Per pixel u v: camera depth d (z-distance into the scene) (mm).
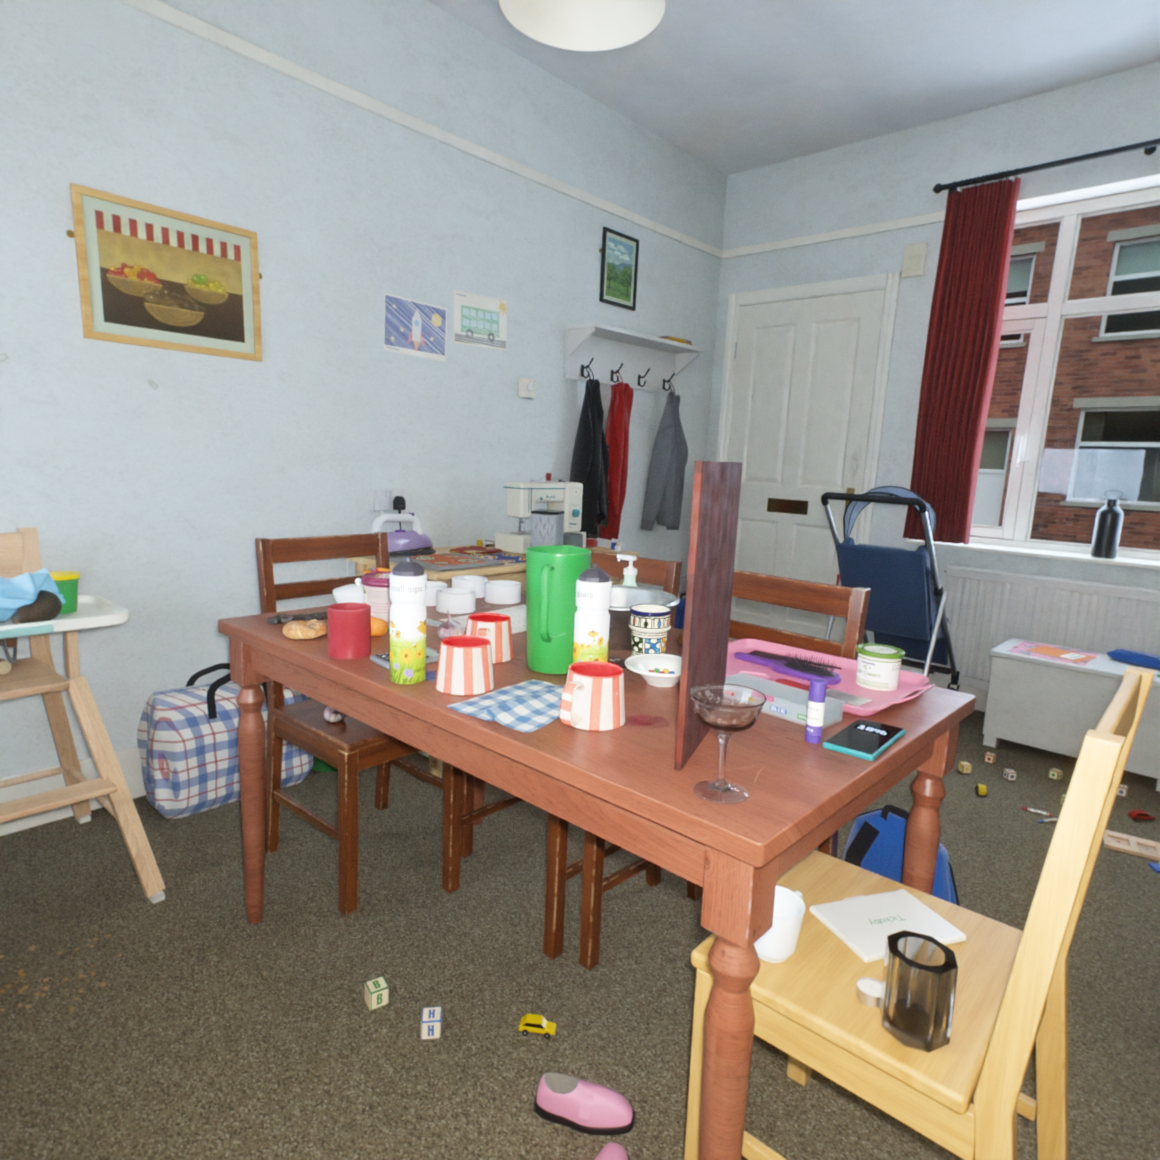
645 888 2070
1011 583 3521
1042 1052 1180
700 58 3153
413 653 1319
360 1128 1327
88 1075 1423
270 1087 1403
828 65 3176
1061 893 810
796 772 1024
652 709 1250
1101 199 3385
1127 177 3202
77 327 2190
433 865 2138
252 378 2562
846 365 4036
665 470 4149
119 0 2159
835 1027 985
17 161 2051
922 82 3294
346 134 2688
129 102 2213
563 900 1760
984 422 3554
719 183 4346
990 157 3515
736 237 4389
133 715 2443
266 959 1735
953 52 3061
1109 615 3289
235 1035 1518
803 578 4313
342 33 2633
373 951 1772
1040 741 3133
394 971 1709
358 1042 1509
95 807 2390
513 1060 1479
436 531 3216
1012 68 3173
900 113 3577
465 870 2119
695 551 959
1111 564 3321
